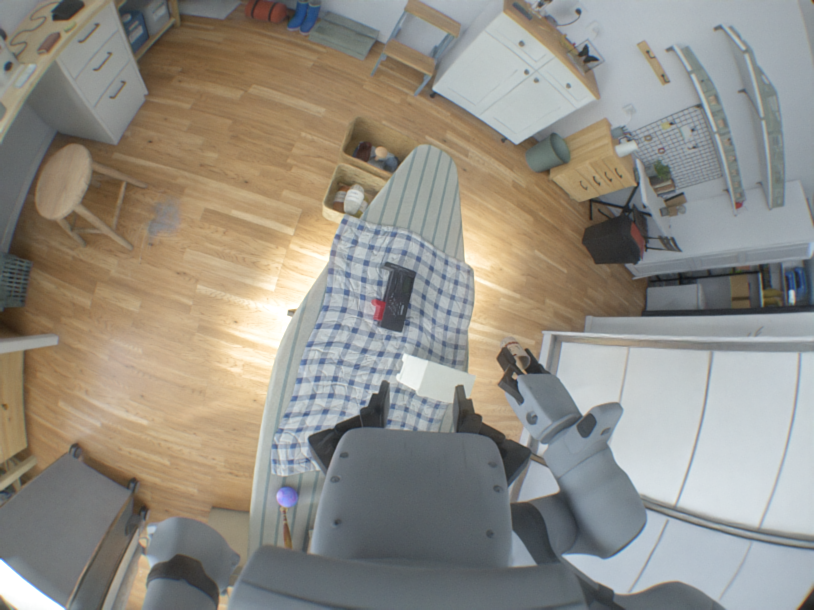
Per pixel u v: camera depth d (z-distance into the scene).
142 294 0.920
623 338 1.359
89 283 0.785
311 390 0.420
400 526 0.093
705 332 1.222
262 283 1.171
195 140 1.025
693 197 1.791
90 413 0.731
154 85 0.884
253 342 1.139
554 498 0.286
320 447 0.161
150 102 0.888
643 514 0.186
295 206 1.246
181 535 0.260
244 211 1.142
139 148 0.889
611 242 2.004
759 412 0.526
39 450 0.496
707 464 0.682
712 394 0.796
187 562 0.215
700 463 0.719
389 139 1.337
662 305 2.730
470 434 0.160
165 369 0.950
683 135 1.273
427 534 0.089
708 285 2.546
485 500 0.107
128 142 0.855
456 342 0.540
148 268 0.937
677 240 1.987
